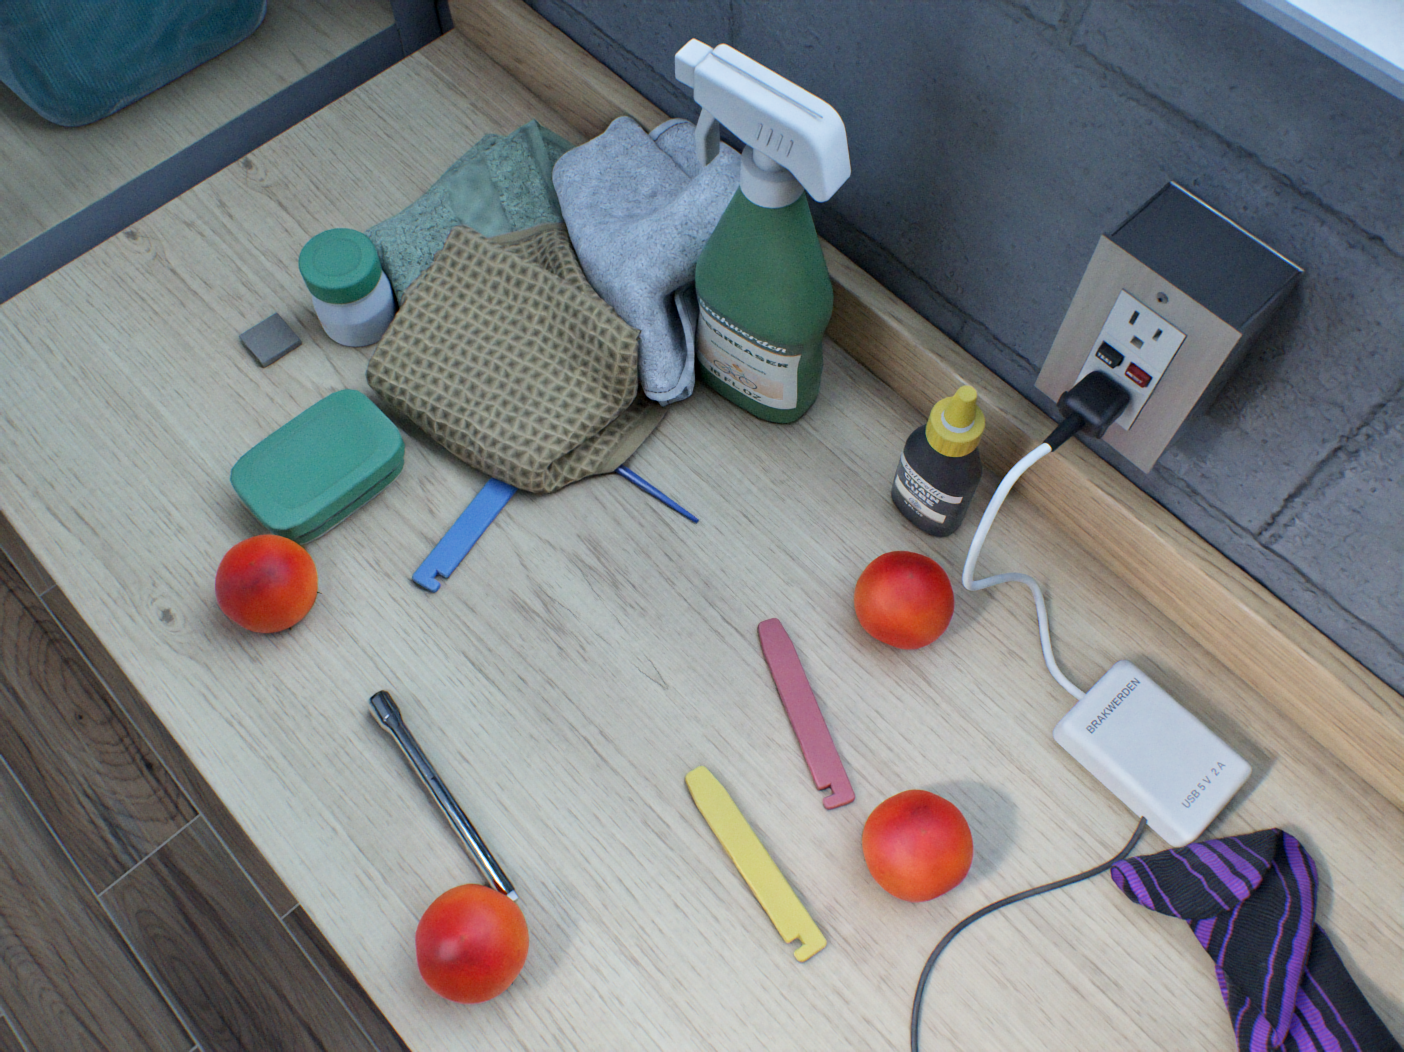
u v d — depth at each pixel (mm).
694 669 702
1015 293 666
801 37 666
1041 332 670
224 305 824
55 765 1598
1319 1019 599
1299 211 495
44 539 743
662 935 635
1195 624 697
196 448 772
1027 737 682
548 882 647
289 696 696
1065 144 569
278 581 679
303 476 728
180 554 738
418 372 754
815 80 680
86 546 741
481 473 763
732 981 624
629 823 662
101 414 784
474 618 717
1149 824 653
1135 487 687
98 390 793
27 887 1526
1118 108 532
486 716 690
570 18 843
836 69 661
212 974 1478
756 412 772
